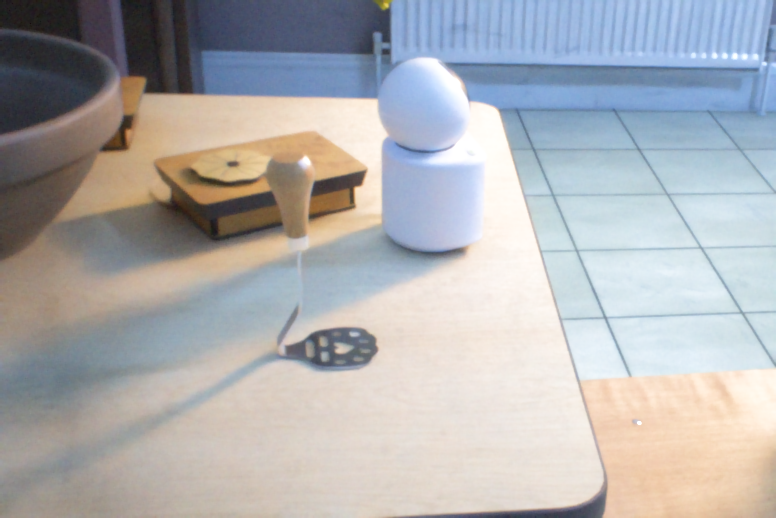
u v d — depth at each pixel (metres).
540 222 2.693
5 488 0.645
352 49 3.184
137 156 1.057
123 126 1.051
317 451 0.700
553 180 2.916
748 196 2.943
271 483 0.670
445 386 0.775
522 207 1.037
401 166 0.900
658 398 1.298
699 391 1.318
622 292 2.429
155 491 0.654
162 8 2.499
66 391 0.730
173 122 1.136
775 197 2.954
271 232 0.948
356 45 3.181
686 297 2.436
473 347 0.821
